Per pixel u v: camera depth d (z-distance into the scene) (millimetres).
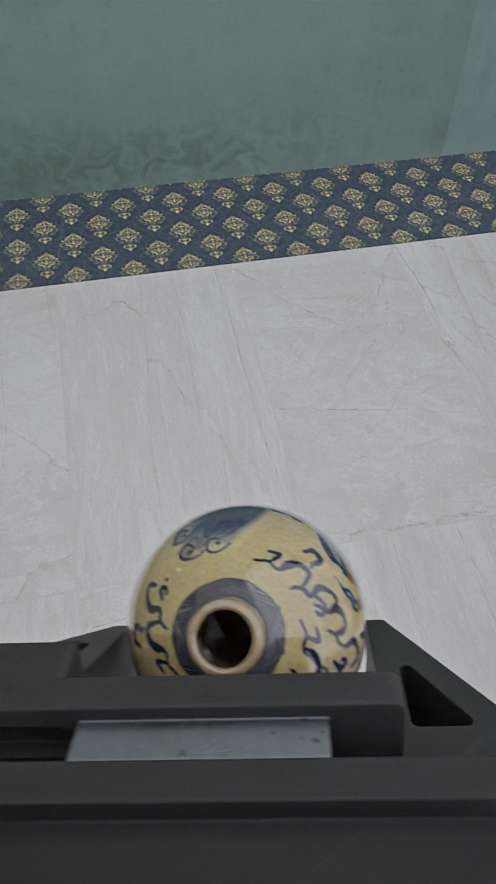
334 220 801
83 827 102
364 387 638
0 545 532
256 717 117
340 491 568
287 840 99
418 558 531
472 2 879
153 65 846
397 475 579
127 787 103
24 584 513
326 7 843
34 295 708
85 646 159
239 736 114
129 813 102
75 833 101
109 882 95
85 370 646
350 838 99
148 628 151
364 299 713
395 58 909
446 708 150
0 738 125
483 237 780
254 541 151
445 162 881
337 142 978
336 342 674
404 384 641
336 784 102
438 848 97
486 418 618
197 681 121
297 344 671
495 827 99
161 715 117
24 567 521
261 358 659
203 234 781
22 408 616
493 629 498
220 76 874
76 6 781
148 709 117
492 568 527
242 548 150
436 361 660
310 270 740
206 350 664
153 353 661
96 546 533
